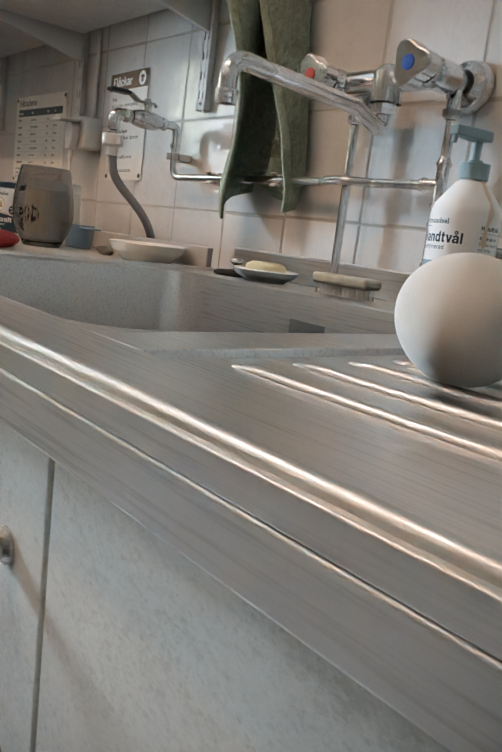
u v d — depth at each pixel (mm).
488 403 337
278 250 1088
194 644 244
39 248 1129
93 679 304
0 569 384
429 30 866
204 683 241
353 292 866
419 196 886
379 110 833
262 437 215
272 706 214
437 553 144
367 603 154
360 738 187
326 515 163
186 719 250
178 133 1230
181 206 1282
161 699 262
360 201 960
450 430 259
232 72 688
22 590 361
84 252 1179
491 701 132
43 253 935
